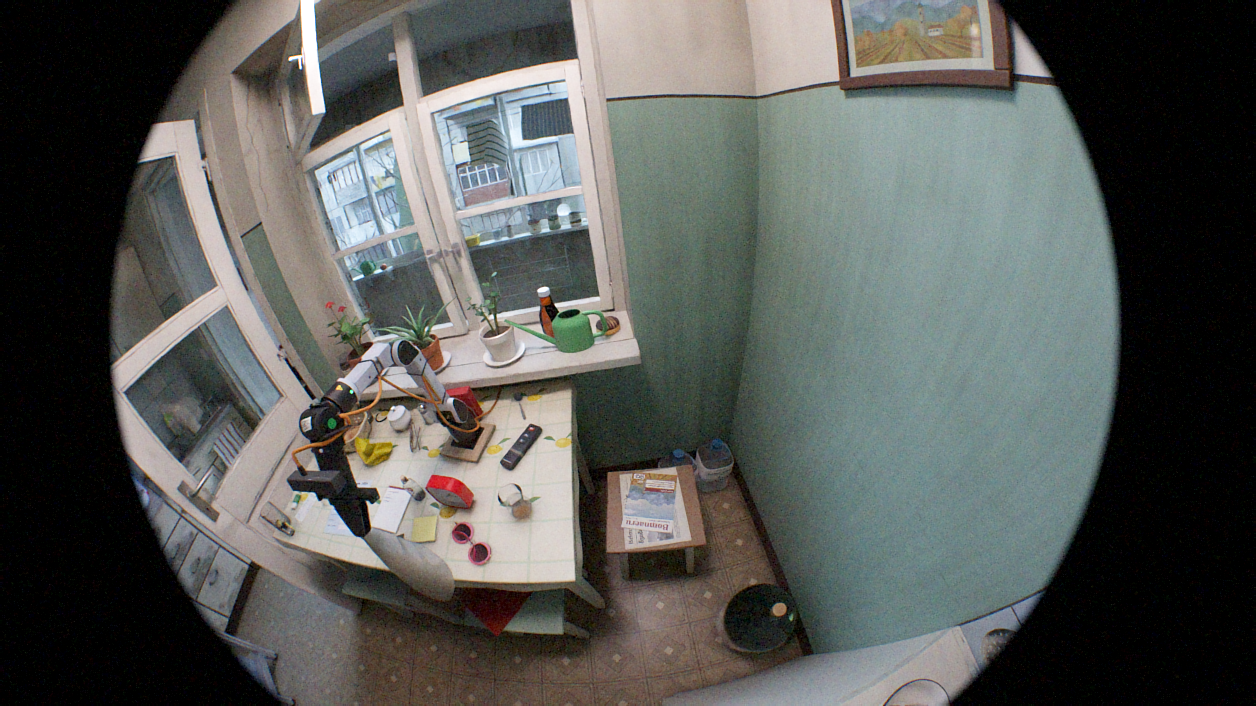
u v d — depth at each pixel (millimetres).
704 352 1134
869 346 506
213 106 332
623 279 1120
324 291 982
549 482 745
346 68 1141
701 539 814
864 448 526
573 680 680
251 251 669
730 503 1289
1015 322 191
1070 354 108
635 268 931
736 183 815
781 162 677
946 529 273
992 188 189
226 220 566
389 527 607
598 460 1424
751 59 616
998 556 154
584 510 1365
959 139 213
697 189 818
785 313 828
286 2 264
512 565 551
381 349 541
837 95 411
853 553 516
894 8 190
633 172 779
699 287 988
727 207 853
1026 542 116
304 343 910
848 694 181
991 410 229
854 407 563
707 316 1051
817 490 707
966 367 279
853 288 533
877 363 486
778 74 551
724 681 616
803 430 786
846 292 557
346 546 537
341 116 1590
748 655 685
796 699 255
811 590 671
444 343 1195
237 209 573
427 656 697
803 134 557
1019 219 161
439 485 628
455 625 849
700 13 542
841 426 611
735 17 546
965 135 200
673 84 656
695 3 525
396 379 1008
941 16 131
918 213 332
